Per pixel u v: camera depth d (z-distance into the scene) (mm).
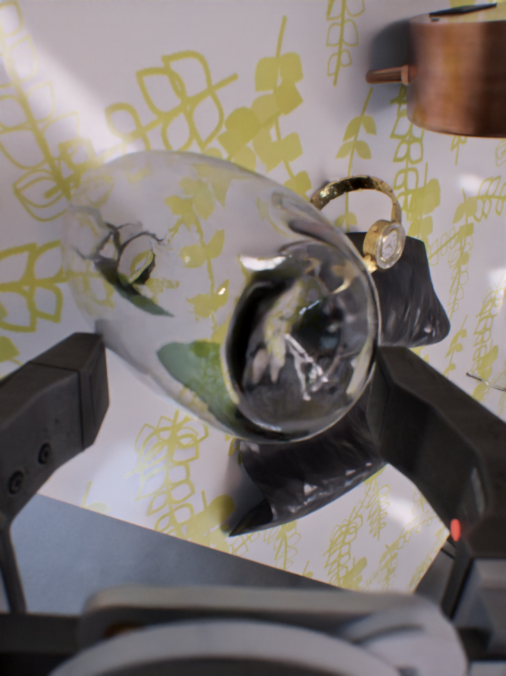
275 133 264
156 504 305
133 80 208
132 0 197
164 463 297
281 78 255
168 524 318
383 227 254
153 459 290
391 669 67
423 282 321
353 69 283
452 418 129
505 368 607
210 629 62
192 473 316
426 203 376
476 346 528
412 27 261
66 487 258
